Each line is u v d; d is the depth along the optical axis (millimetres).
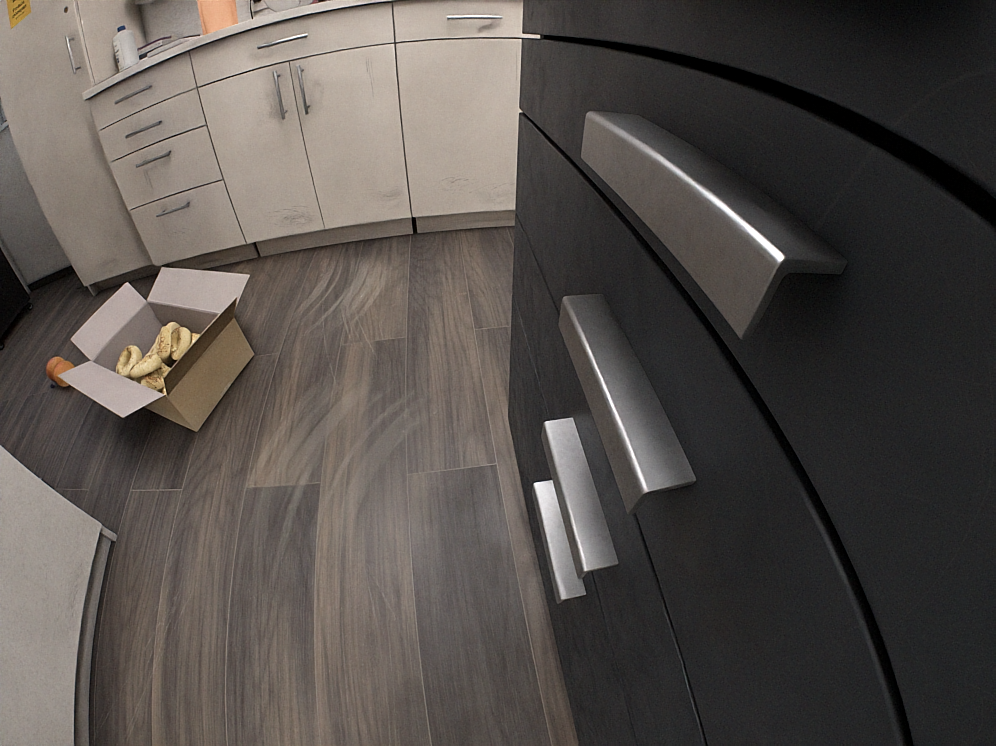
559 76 241
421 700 523
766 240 73
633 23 134
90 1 473
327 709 491
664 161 105
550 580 517
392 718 496
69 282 1433
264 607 600
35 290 1424
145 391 728
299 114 1028
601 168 148
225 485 766
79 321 1177
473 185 1366
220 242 1280
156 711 397
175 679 457
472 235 1523
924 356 54
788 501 99
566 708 522
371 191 1302
